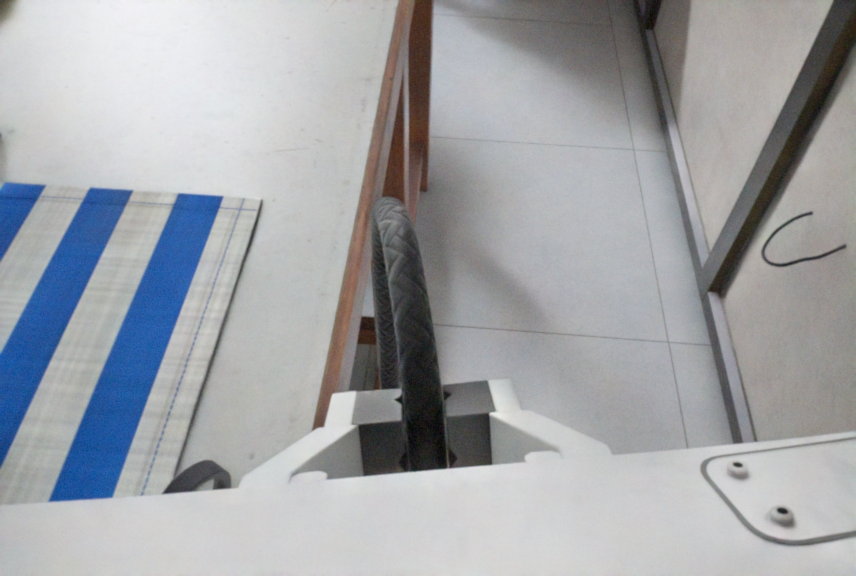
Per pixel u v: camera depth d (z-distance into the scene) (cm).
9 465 25.7
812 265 106.0
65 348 29.2
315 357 29.5
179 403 27.7
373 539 8.0
